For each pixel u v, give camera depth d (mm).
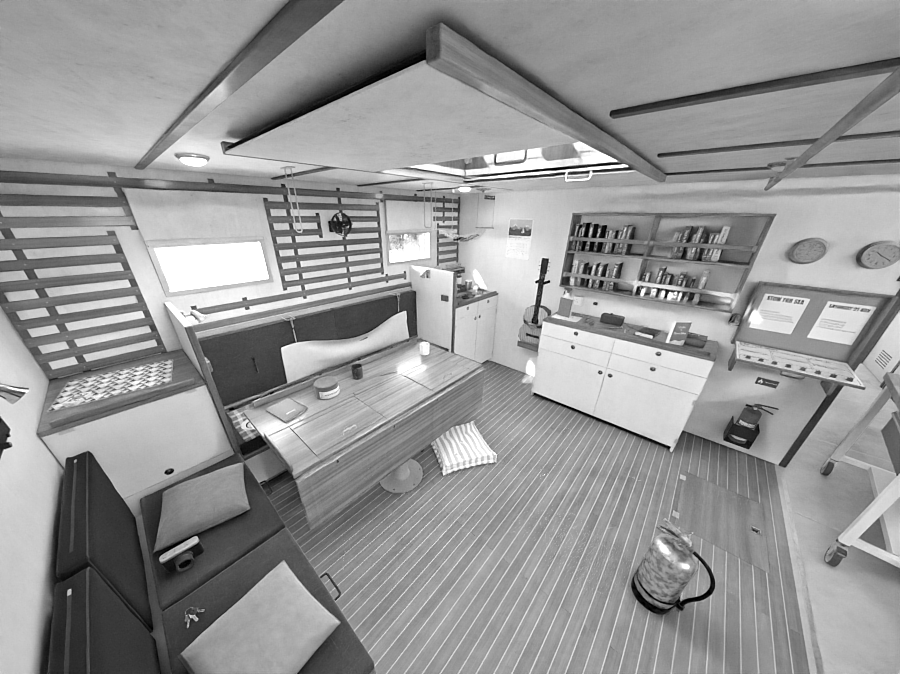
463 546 1756
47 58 487
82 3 360
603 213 2432
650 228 2418
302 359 2495
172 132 889
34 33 418
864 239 1744
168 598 1115
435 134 761
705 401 2537
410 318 3346
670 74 538
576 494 2089
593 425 2784
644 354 2360
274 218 2158
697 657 1308
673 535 1352
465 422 2816
